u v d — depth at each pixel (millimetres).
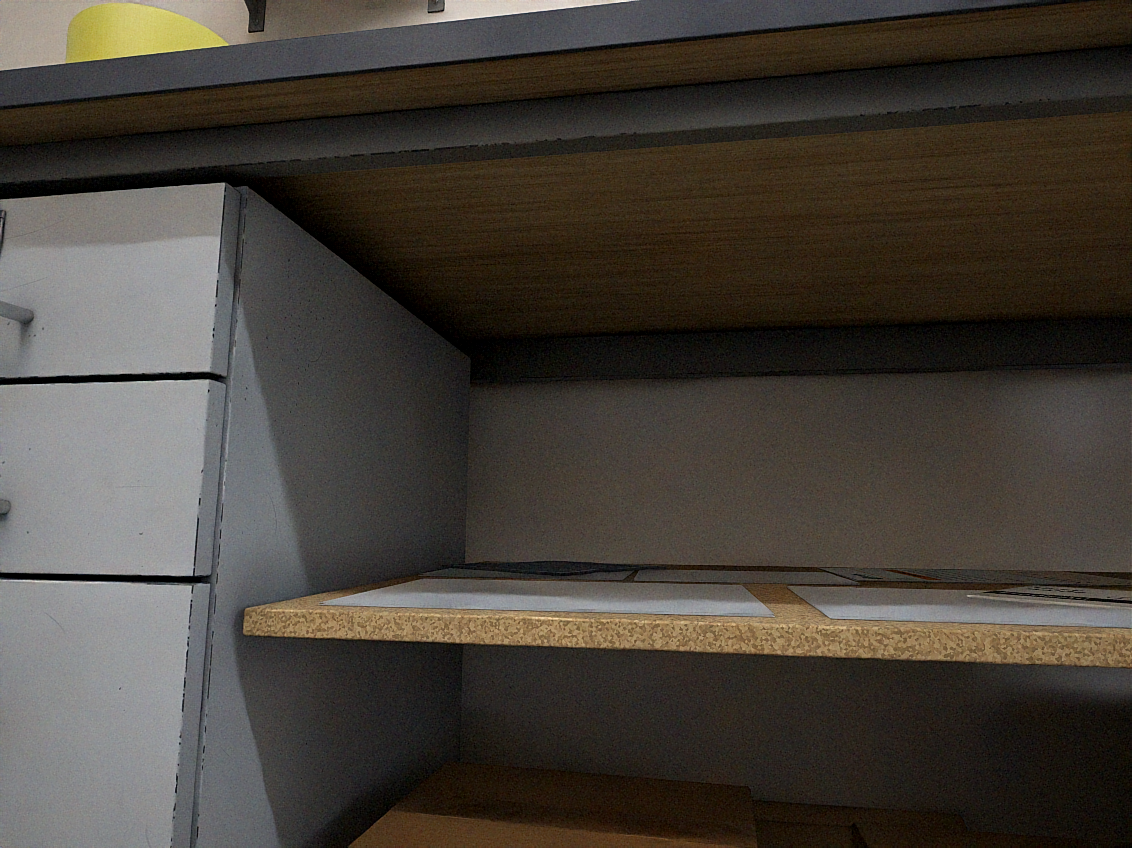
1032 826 916
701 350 999
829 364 968
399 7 1249
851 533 1003
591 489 1071
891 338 960
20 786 441
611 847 531
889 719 961
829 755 966
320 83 438
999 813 924
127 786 430
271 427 524
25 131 496
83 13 489
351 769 640
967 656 397
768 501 1027
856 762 959
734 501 1035
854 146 507
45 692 448
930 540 985
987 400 999
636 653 1026
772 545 1017
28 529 466
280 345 537
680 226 646
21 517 469
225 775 465
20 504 470
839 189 572
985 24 382
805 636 412
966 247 690
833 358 968
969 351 941
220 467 471
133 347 474
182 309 472
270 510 521
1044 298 843
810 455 1027
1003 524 973
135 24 484
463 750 1046
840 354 968
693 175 551
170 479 455
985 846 582
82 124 486
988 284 796
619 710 1019
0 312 468
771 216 624
